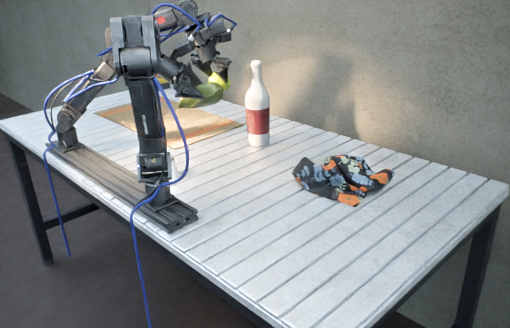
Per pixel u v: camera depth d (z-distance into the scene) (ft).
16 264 7.130
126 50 2.993
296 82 5.878
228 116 6.006
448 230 3.401
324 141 5.104
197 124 5.687
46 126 5.857
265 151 4.874
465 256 4.917
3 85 15.922
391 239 3.318
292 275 2.990
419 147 4.893
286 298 2.783
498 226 4.539
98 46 9.634
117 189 3.958
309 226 3.509
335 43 5.244
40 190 9.419
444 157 4.720
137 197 3.816
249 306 2.849
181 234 3.467
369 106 5.186
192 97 3.978
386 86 4.943
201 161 4.687
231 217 3.665
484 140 4.363
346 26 5.064
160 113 3.092
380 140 5.227
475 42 4.134
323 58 5.438
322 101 5.666
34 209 6.648
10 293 6.508
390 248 3.218
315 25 5.366
